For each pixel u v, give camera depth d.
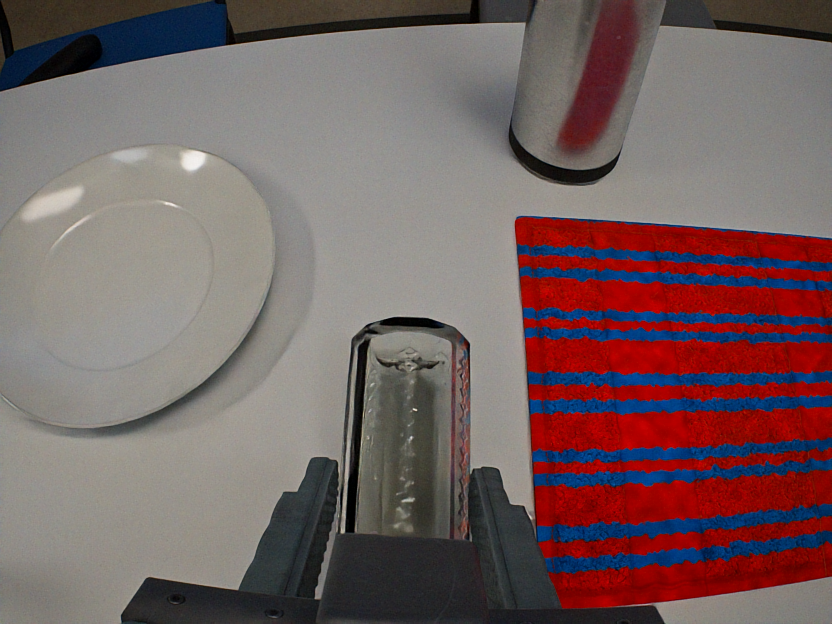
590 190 0.423
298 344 0.364
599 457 0.328
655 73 0.491
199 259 0.386
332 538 0.310
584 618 0.148
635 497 0.317
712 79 0.492
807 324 0.369
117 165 0.412
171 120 0.456
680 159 0.442
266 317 0.372
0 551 0.295
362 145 0.440
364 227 0.405
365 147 0.439
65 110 0.467
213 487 0.321
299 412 0.343
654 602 0.291
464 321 0.372
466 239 0.401
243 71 0.483
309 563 0.193
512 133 0.427
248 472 0.326
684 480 0.321
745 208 0.421
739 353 0.359
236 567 0.301
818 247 0.401
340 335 0.367
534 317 0.369
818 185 0.436
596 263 0.389
